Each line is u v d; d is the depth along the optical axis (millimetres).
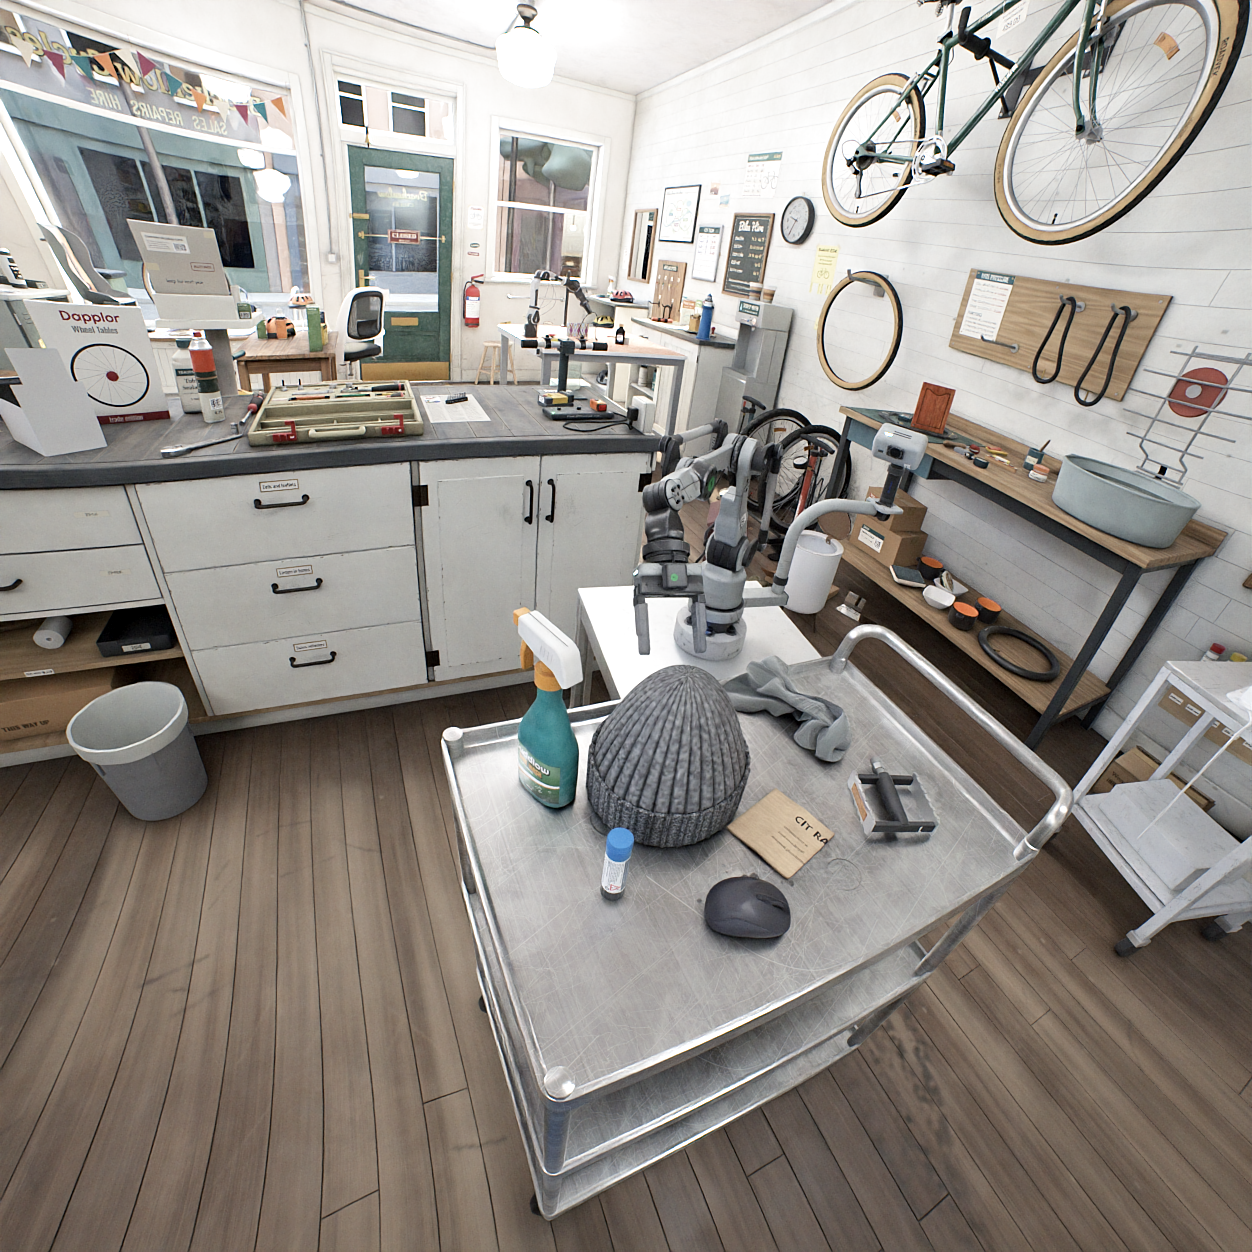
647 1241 849
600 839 653
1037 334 2220
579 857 629
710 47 3619
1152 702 1367
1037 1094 1090
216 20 3678
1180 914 1260
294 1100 939
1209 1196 993
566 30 3658
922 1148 995
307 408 1524
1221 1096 1130
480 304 5528
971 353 2531
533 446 1557
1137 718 1395
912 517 2710
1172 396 1666
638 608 688
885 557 2776
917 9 2431
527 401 1890
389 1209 841
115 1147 861
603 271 5837
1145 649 2030
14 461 1086
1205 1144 1056
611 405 1970
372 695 1786
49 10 3455
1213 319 1695
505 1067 915
